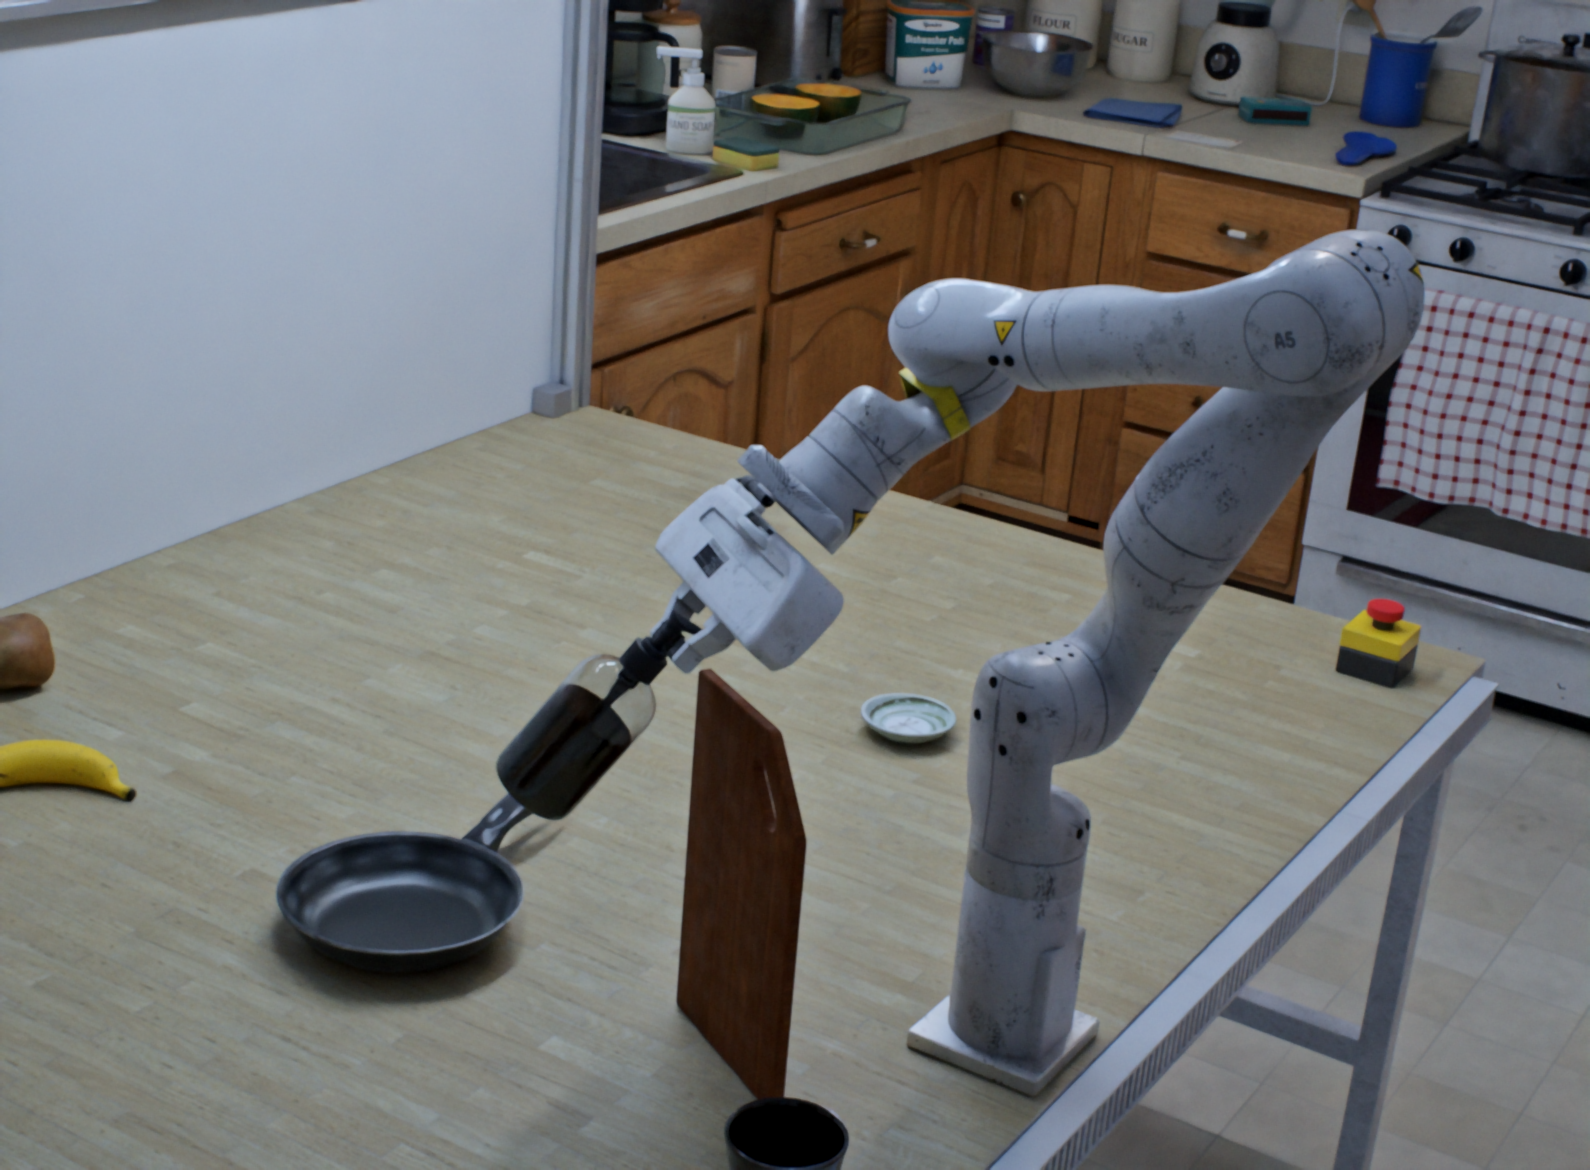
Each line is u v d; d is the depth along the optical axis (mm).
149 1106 1791
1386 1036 2919
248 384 2812
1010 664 1802
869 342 4340
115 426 2650
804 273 4073
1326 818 2364
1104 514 4731
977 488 4872
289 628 2592
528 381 3279
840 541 1758
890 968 2047
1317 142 4469
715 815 1859
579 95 3153
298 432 2909
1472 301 4088
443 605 2679
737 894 1841
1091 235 4571
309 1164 1741
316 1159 1747
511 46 3054
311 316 2873
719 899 1871
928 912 2138
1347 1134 2989
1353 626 2678
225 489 2827
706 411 3929
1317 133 4547
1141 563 1679
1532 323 4037
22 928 2003
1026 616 2774
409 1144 1772
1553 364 4047
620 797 2294
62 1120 1767
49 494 2595
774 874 1781
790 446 4201
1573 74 4257
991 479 4846
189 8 2577
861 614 2743
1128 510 1682
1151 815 2342
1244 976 2146
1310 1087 3235
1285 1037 2995
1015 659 1804
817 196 4083
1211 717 2559
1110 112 4519
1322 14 4831
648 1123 1818
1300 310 1495
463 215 3064
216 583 2688
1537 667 4293
